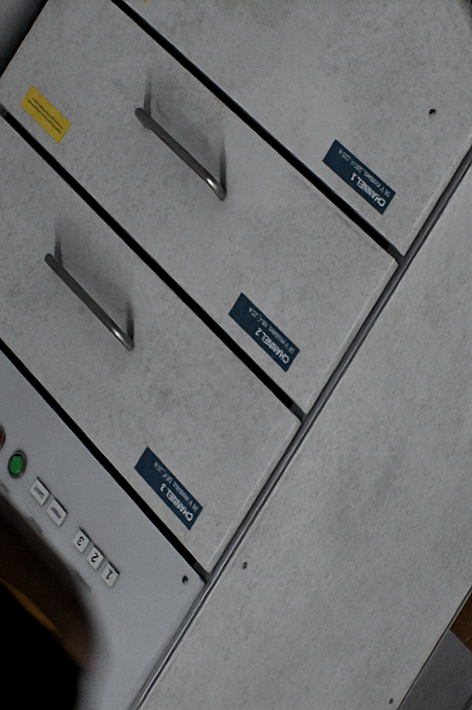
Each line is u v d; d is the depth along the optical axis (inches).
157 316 103.18
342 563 106.58
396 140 99.79
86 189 107.80
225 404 99.72
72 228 107.42
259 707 106.80
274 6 105.72
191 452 99.79
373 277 98.03
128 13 111.15
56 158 109.38
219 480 98.57
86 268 106.19
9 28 113.69
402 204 98.52
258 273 101.15
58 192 108.60
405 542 110.94
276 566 101.51
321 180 101.28
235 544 98.01
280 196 101.94
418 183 98.46
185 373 101.35
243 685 104.44
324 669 110.45
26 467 104.10
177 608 97.48
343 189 100.34
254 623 102.41
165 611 97.74
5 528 3.95
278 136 103.11
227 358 100.48
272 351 99.38
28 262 108.09
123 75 108.97
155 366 102.31
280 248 101.00
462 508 114.35
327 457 100.49
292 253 100.59
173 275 103.50
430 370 104.42
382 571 110.43
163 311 103.11
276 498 98.56
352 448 101.95
